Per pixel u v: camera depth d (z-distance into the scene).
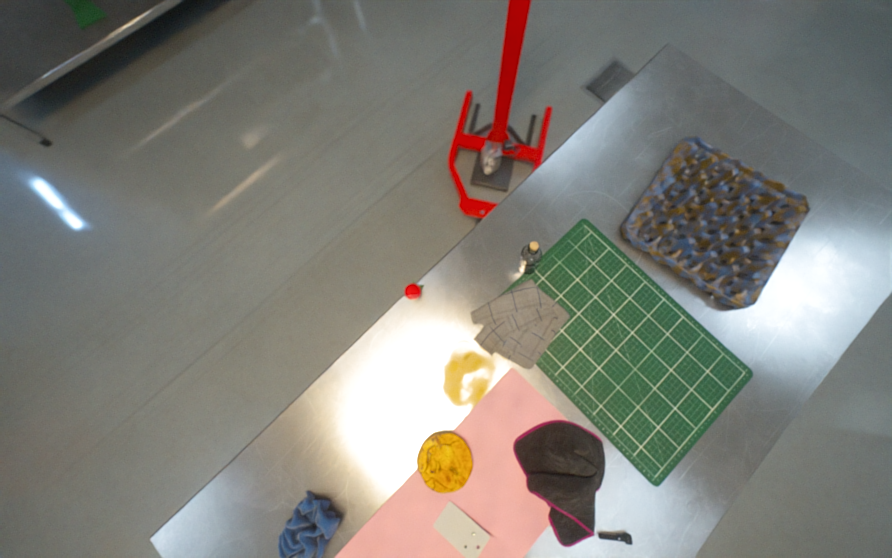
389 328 0.650
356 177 1.662
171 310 1.509
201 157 1.680
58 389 1.433
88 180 1.646
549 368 0.634
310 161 1.680
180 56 1.810
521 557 0.564
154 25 1.851
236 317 1.504
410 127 1.728
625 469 0.598
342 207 1.626
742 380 0.632
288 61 1.813
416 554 0.564
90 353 1.466
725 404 0.622
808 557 1.320
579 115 1.752
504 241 0.691
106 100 1.745
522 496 0.585
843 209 0.713
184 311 1.509
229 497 0.584
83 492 1.349
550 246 0.690
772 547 1.325
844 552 1.326
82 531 1.321
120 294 1.524
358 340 0.645
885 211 0.712
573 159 0.735
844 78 1.809
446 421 0.614
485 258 0.683
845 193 0.721
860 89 1.794
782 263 0.686
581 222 0.700
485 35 1.863
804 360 0.643
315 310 1.514
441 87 1.784
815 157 0.740
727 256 0.669
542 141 1.615
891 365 1.483
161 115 1.730
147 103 1.744
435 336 0.648
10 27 1.567
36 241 1.575
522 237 0.694
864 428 1.425
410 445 0.604
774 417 0.620
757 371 0.638
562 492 0.552
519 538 0.571
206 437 1.394
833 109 1.767
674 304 0.663
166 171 1.661
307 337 1.487
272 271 1.553
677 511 0.584
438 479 0.572
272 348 1.475
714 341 0.648
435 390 0.626
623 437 0.608
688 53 1.844
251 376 1.448
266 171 1.666
